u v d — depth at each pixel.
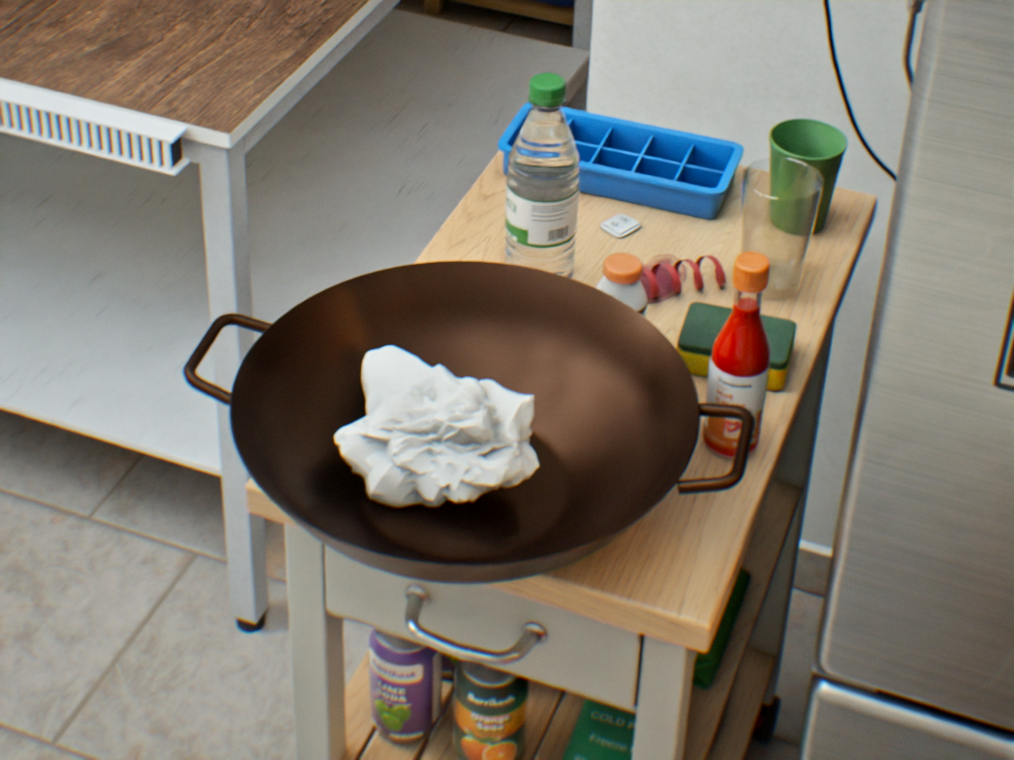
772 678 2.077
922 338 1.152
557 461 1.422
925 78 1.064
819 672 1.345
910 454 1.200
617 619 1.314
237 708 2.164
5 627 2.261
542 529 1.356
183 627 2.272
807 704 1.360
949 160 1.083
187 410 2.282
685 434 1.340
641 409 1.413
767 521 1.876
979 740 1.308
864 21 1.940
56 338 2.399
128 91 1.926
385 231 2.642
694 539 1.358
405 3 3.773
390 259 2.582
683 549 1.349
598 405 1.440
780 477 1.926
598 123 1.820
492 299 1.500
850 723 1.342
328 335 1.456
